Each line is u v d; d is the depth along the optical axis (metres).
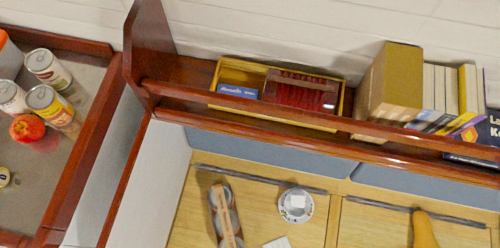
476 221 1.354
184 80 0.884
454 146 0.652
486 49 0.654
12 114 0.876
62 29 0.930
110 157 1.014
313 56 0.799
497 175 0.793
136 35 0.644
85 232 0.951
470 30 0.618
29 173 0.866
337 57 0.782
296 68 0.862
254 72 0.879
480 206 1.229
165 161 1.088
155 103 0.821
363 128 0.665
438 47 0.680
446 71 0.695
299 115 0.674
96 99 0.905
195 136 1.223
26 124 0.842
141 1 0.641
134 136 1.163
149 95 0.731
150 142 0.915
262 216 1.356
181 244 1.312
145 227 1.018
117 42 0.931
